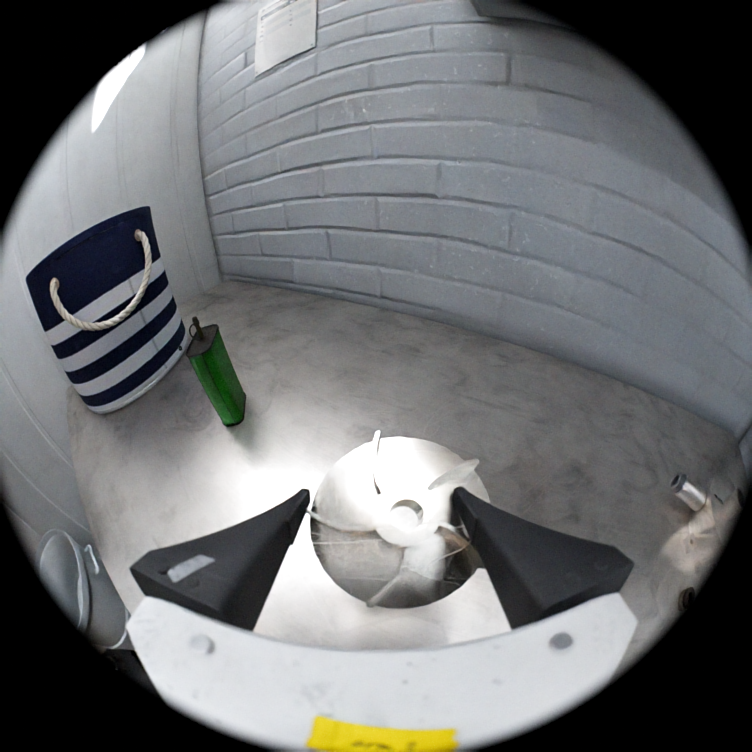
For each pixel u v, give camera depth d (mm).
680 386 289
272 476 283
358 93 324
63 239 300
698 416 268
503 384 391
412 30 186
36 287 159
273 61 299
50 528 281
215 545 68
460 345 476
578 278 350
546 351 457
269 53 281
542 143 253
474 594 173
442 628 150
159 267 400
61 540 283
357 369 432
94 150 245
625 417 308
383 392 389
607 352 379
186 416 353
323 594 181
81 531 424
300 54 279
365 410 363
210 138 523
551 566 52
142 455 287
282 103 386
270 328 550
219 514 238
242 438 326
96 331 278
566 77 143
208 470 283
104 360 305
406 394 384
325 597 179
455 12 123
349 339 501
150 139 395
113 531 183
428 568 111
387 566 113
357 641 144
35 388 308
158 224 583
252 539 78
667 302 255
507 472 274
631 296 301
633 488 214
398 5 138
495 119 265
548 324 427
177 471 276
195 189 640
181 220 651
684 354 262
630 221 238
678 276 218
